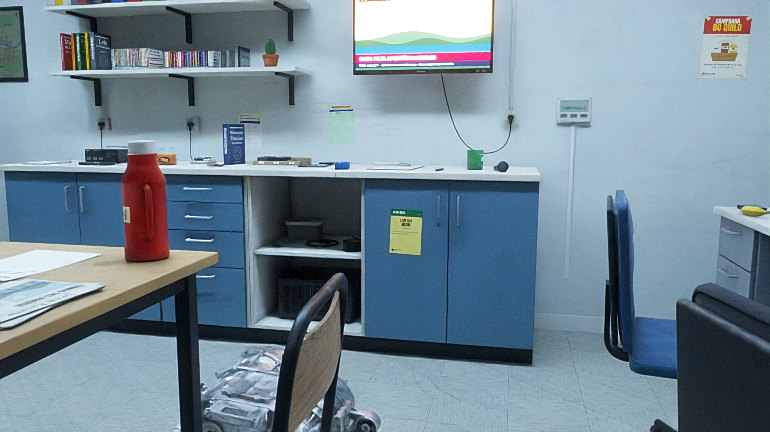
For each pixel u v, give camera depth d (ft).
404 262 9.358
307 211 11.517
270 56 10.751
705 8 9.758
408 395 8.250
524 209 8.865
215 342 10.273
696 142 10.052
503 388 8.485
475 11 9.939
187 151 12.028
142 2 10.817
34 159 12.801
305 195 11.483
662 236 10.362
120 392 8.313
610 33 10.105
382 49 10.344
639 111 10.173
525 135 10.616
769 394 2.028
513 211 8.902
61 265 4.878
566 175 10.561
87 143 12.480
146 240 5.005
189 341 5.334
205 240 9.899
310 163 11.273
